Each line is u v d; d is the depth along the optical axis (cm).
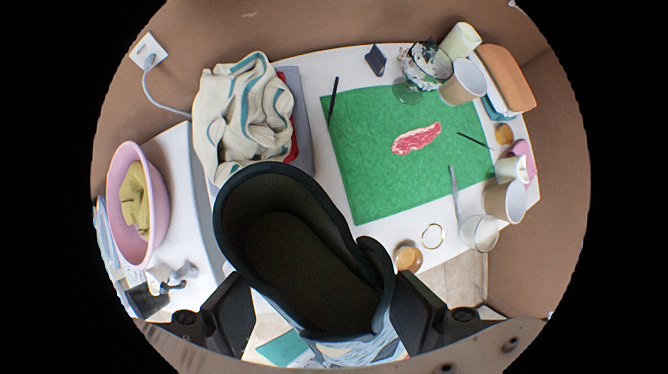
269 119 33.5
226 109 32.9
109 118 22.1
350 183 43.0
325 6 30.6
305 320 8.2
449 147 45.6
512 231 101.1
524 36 32.9
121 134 34.6
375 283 10.3
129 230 36.5
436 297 6.2
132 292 22.9
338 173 43.4
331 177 43.2
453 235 44.8
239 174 10.7
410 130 44.9
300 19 33.0
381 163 43.9
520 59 53.7
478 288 135.9
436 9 33.0
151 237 29.6
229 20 25.7
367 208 43.0
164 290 30.5
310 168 41.0
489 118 48.1
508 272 103.9
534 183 49.0
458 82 35.5
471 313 5.1
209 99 33.3
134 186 35.8
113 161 29.1
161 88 32.8
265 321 120.8
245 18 27.1
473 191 46.0
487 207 42.6
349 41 45.1
